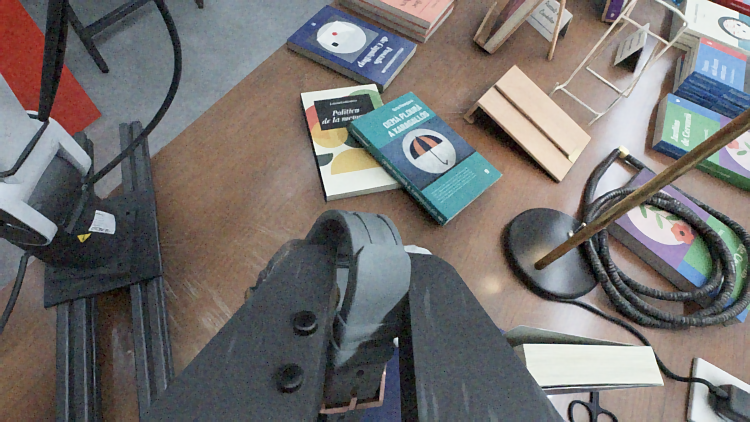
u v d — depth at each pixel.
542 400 0.081
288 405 0.077
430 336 0.093
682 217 0.558
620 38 0.813
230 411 0.075
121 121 1.676
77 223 0.364
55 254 0.399
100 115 1.675
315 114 0.606
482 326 0.097
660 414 0.442
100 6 2.051
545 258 0.478
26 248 0.379
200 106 1.758
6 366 0.408
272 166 0.569
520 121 0.612
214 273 0.480
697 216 0.538
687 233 0.544
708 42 0.744
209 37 1.999
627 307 0.487
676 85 0.738
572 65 0.751
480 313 0.101
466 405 0.079
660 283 0.528
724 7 0.833
